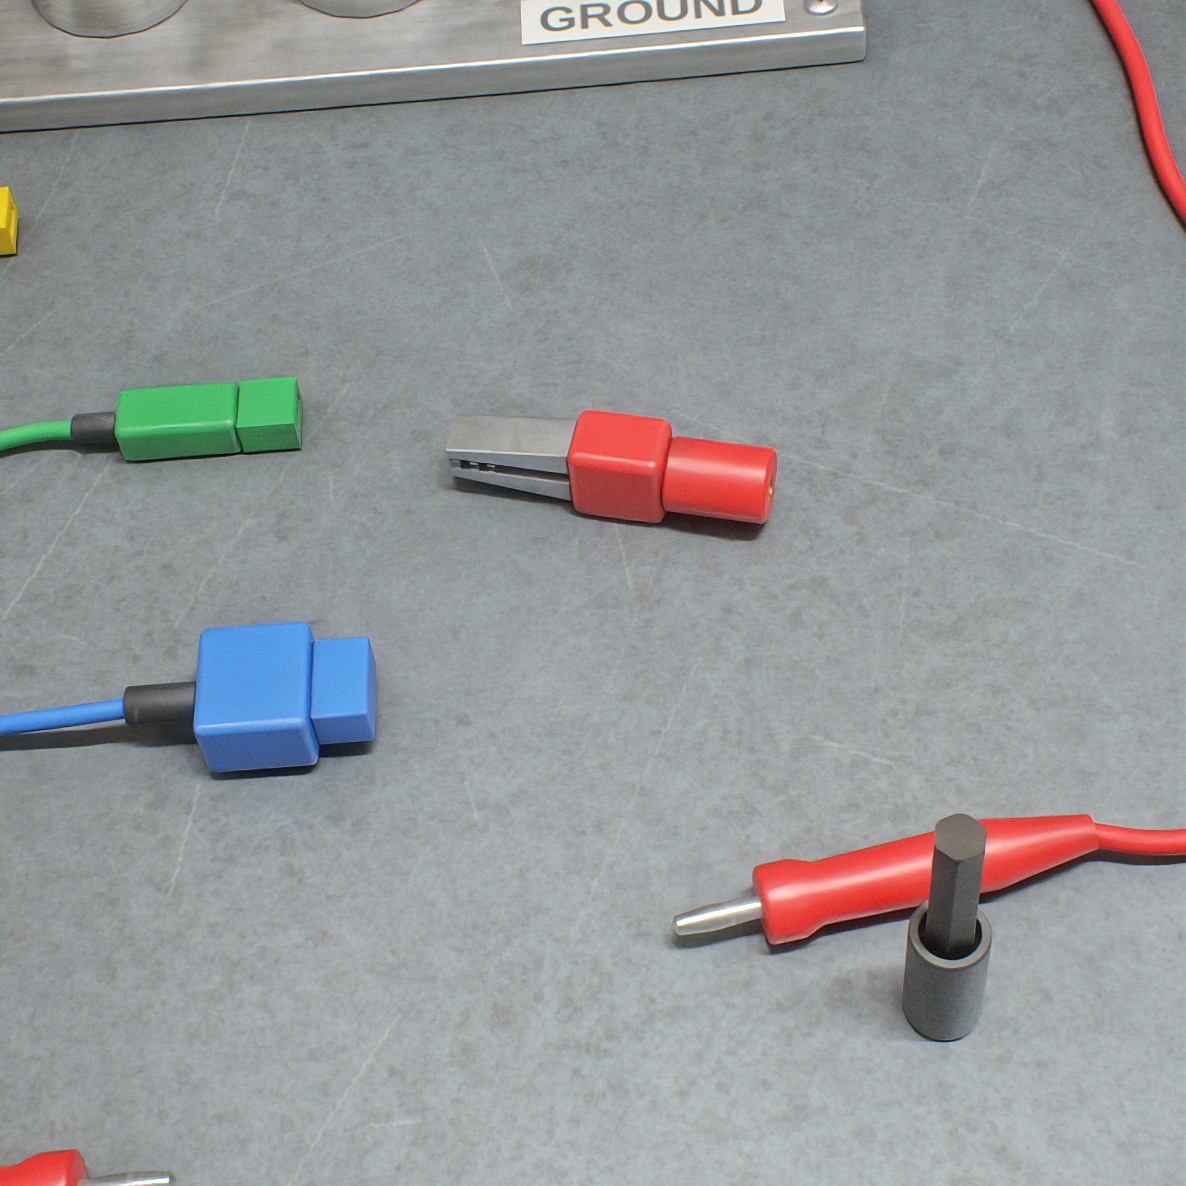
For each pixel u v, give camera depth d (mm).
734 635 362
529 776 350
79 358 407
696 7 435
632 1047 323
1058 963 326
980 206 411
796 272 406
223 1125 322
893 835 339
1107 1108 313
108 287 417
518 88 437
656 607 367
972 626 360
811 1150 313
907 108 427
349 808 350
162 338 409
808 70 435
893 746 348
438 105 438
